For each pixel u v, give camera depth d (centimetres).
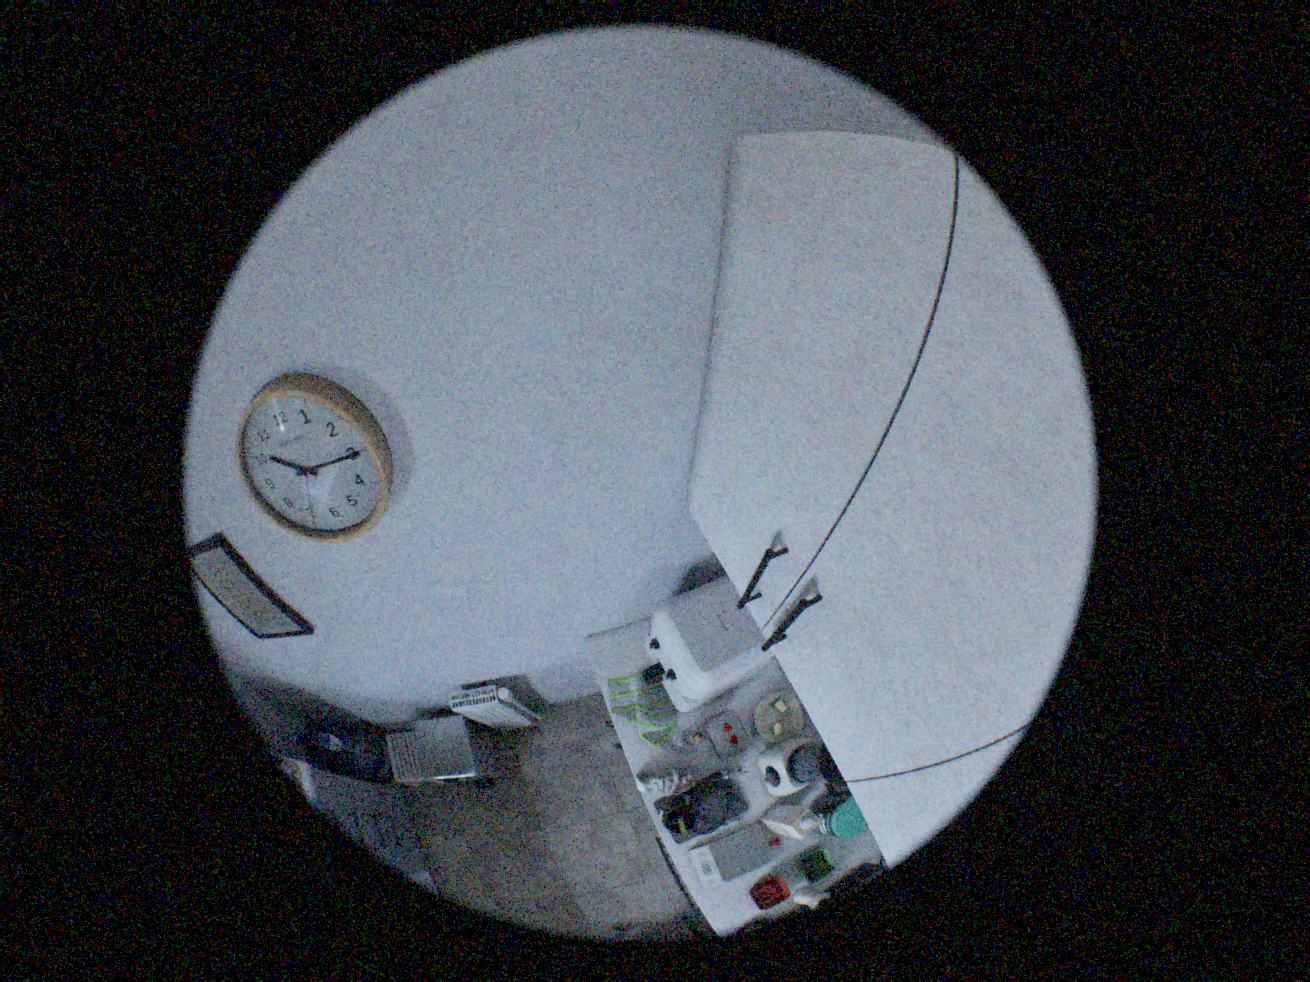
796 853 52.3
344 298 27.8
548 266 36.6
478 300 36.2
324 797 47.9
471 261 32.6
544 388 47.9
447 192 25.5
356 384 35.5
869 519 30.5
